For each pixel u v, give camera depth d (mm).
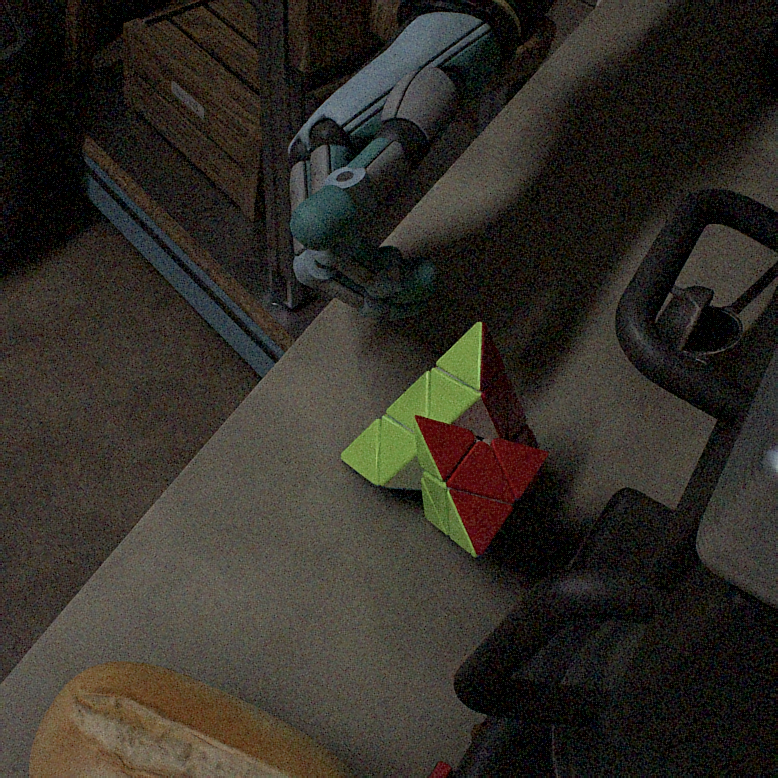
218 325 1557
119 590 422
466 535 410
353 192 404
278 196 1333
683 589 202
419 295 441
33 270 1652
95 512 1422
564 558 464
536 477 475
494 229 579
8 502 1408
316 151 430
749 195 636
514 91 1546
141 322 1625
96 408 1520
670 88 690
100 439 1491
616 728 203
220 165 1539
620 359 538
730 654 166
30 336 1576
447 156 1704
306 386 497
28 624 1310
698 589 186
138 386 1555
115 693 346
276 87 1214
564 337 541
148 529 441
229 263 1496
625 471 497
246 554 442
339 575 443
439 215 579
